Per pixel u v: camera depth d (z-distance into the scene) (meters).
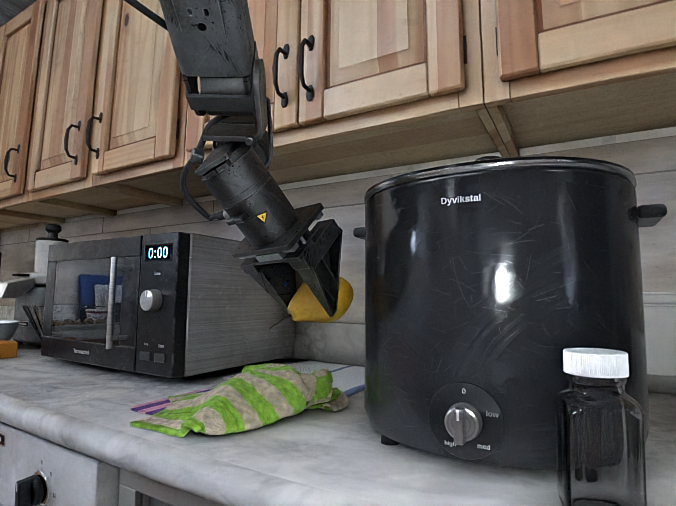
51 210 1.615
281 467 0.411
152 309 0.789
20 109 1.406
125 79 1.100
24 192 1.370
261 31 0.867
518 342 0.386
